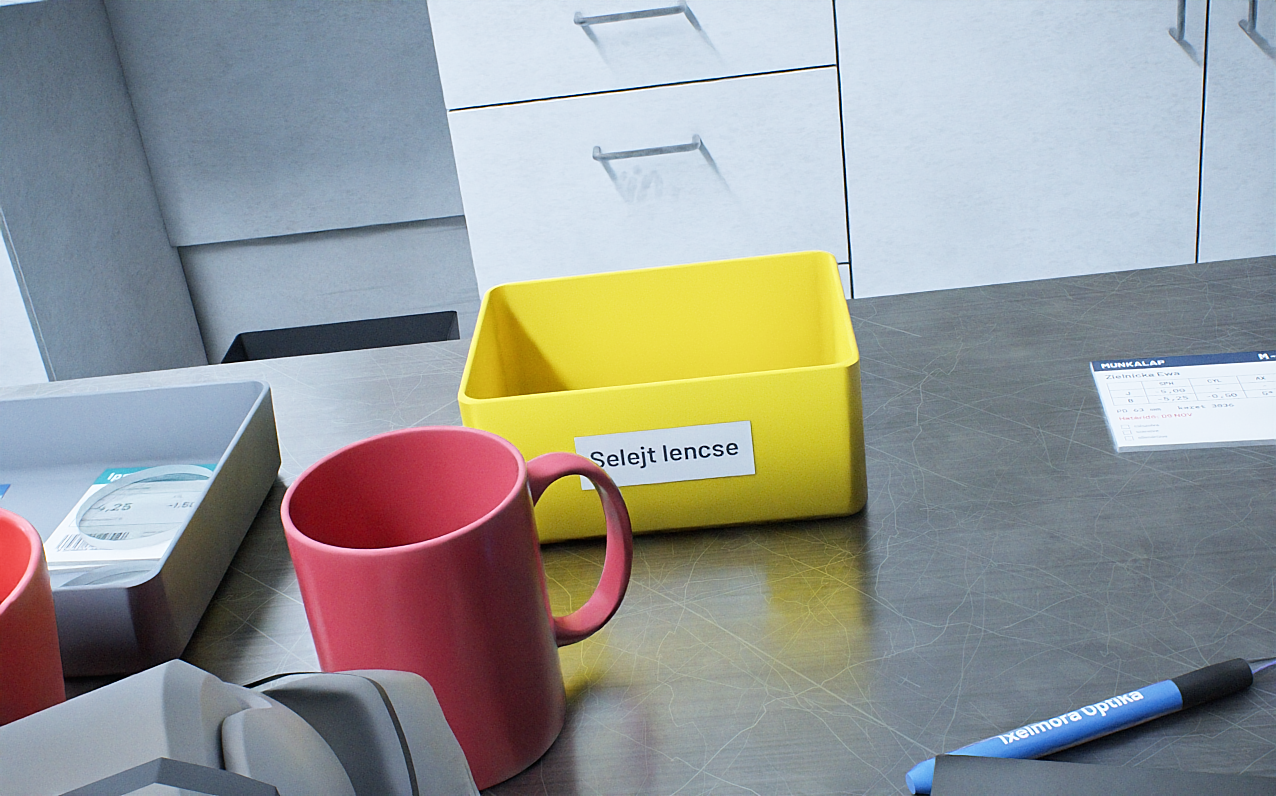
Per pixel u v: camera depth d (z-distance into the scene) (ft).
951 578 1.966
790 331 2.408
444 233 9.041
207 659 2.020
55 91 7.650
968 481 2.162
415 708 1.031
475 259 6.934
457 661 1.647
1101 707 1.668
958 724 1.723
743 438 2.058
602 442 2.068
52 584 2.209
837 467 2.074
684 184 6.742
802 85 6.527
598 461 2.081
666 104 6.585
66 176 7.682
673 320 2.406
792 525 2.121
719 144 6.656
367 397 2.641
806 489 2.091
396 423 2.542
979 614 1.893
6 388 2.869
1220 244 6.781
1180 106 6.512
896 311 2.670
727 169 6.705
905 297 2.715
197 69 8.520
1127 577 1.920
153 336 8.609
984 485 2.147
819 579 2.001
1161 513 2.033
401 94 8.543
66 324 7.519
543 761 1.758
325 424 2.572
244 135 8.681
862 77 6.503
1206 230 6.755
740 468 2.079
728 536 2.117
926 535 2.058
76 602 1.938
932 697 1.769
